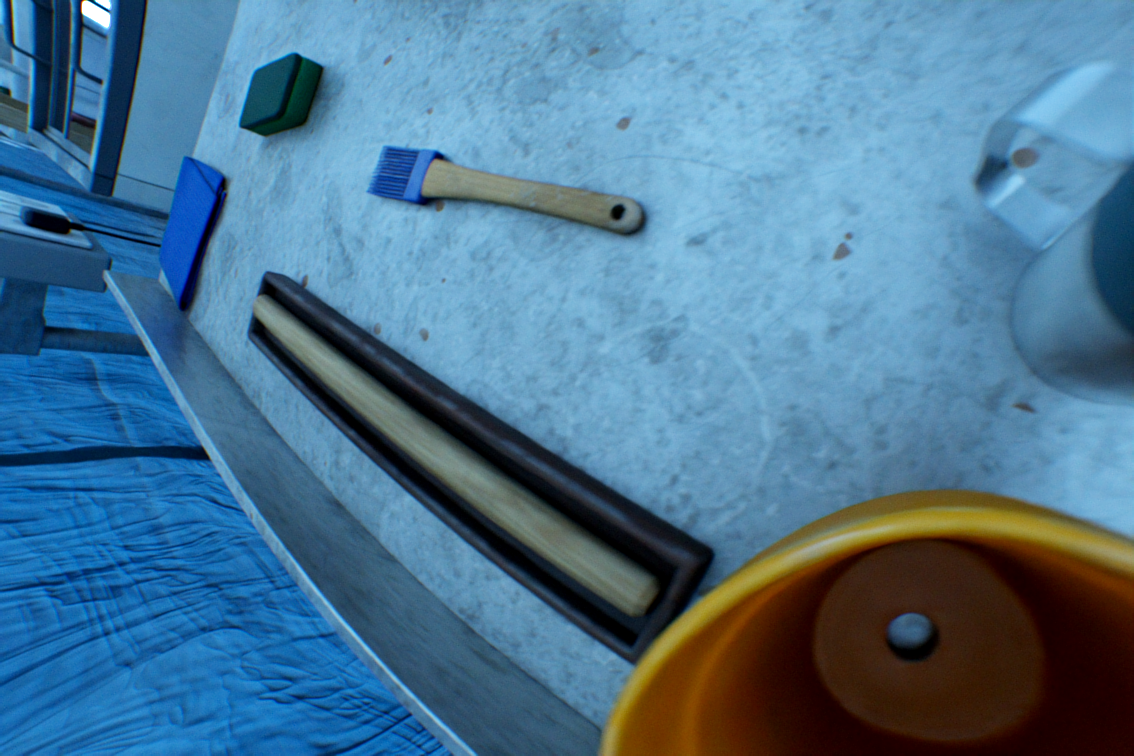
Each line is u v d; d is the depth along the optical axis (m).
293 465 0.385
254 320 0.419
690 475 0.241
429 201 0.338
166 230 0.616
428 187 0.326
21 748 0.372
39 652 0.430
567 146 0.285
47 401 0.754
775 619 0.157
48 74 1.252
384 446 0.330
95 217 2.012
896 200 0.198
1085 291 0.109
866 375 0.203
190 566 0.578
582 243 0.276
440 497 0.298
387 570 0.319
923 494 0.099
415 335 0.335
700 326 0.242
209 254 0.543
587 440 0.268
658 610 0.221
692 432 0.241
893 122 0.197
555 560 0.240
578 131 0.282
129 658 0.446
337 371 0.330
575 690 0.263
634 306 0.260
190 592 0.545
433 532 0.319
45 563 0.490
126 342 0.867
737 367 0.232
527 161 0.298
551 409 0.280
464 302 0.315
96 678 0.424
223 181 0.544
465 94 0.330
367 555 0.324
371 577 0.305
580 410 0.271
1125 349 0.106
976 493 0.095
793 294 0.221
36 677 0.416
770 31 0.227
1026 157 0.171
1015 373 0.171
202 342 0.520
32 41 1.229
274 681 0.482
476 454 0.280
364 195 0.377
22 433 0.659
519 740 0.226
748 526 0.225
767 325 0.226
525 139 0.301
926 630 0.181
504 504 0.255
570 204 0.271
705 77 0.245
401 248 0.349
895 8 0.197
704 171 0.244
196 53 0.962
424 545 0.323
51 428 0.686
